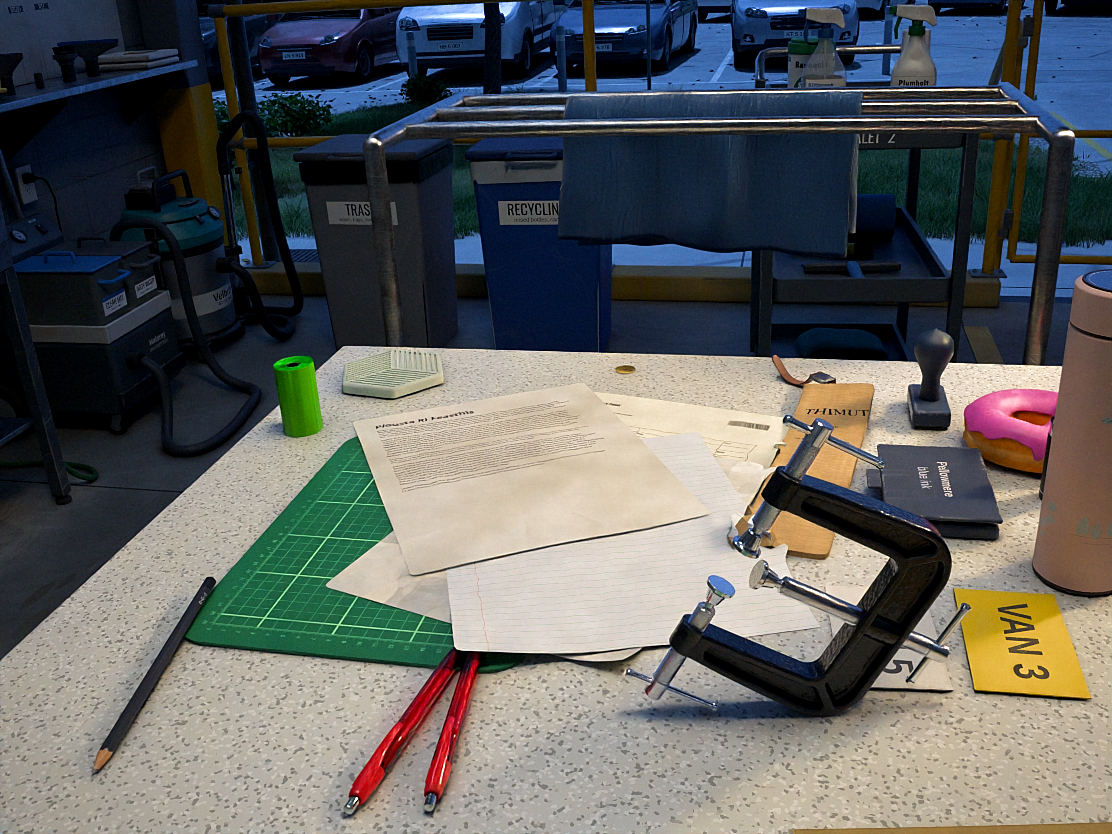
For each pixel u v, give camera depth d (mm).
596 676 604
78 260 3026
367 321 3585
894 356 2976
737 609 656
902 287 2363
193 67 3978
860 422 870
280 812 518
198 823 513
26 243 3109
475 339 3751
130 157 3950
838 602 541
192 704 597
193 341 3623
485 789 527
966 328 3611
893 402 928
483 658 620
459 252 7355
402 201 3359
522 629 638
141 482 2850
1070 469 625
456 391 1001
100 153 3775
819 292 2394
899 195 7899
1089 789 503
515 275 3396
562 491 797
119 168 3888
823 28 2237
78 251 3124
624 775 531
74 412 3113
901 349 2928
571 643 626
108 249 3124
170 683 616
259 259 4395
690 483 806
